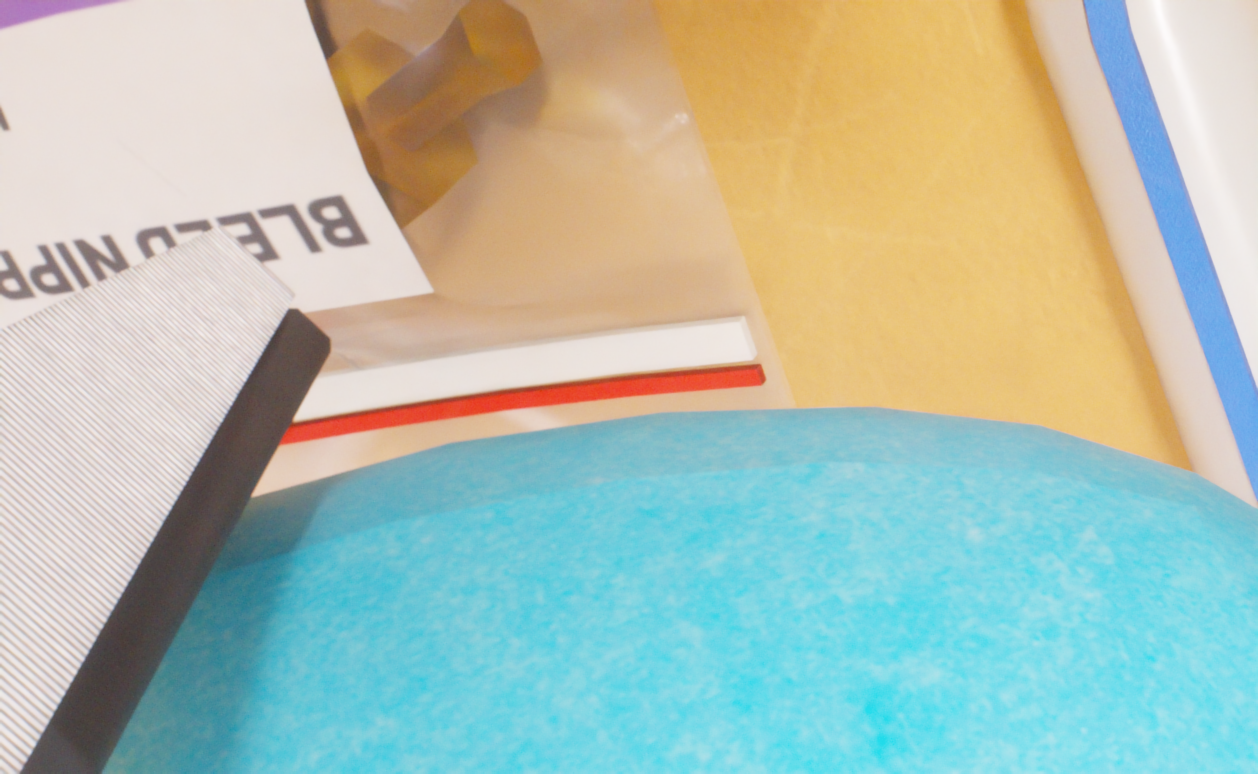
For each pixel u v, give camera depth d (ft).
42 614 0.207
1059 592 0.280
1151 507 0.298
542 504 0.287
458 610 0.273
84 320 0.253
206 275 0.287
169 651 0.276
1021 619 0.276
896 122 0.631
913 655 0.270
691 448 0.298
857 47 0.624
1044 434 0.312
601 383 0.655
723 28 0.629
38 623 0.205
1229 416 0.590
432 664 0.267
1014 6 0.612
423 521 0.287
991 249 0.641
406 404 0.672
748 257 0.655
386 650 0.269
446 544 0.283
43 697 0.198
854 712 0.264
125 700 0.218
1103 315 0.643
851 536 0.281
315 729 0.263
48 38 0.605
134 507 0.233
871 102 0.630
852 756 0.262
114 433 0.241
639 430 0.305
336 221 0.614
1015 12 0.613
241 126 0.604
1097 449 0.312
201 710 0.267
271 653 0.271
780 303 0.659
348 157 0.603
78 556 0.218
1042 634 0.275
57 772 0.206
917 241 0.644
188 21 0.595
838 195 0.643
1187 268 0.576
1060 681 0.272
